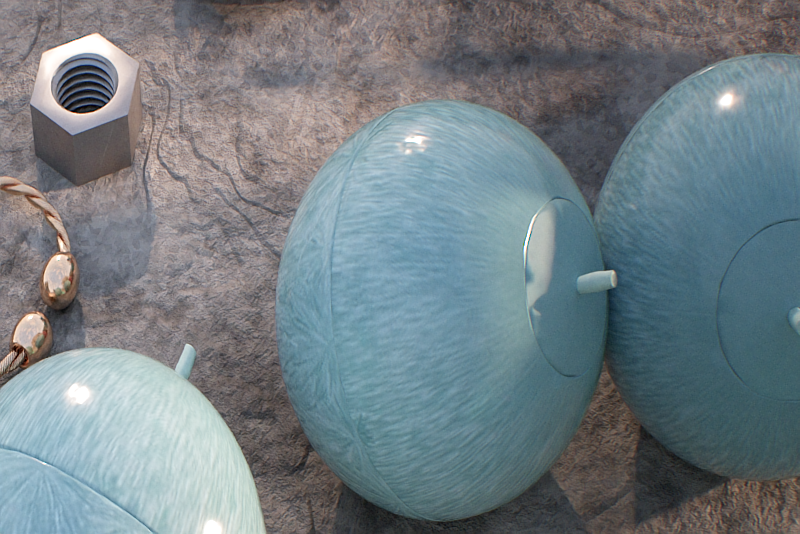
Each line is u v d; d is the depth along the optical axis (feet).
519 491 1.445
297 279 1.441
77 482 1.262
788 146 1.368
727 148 1.383
